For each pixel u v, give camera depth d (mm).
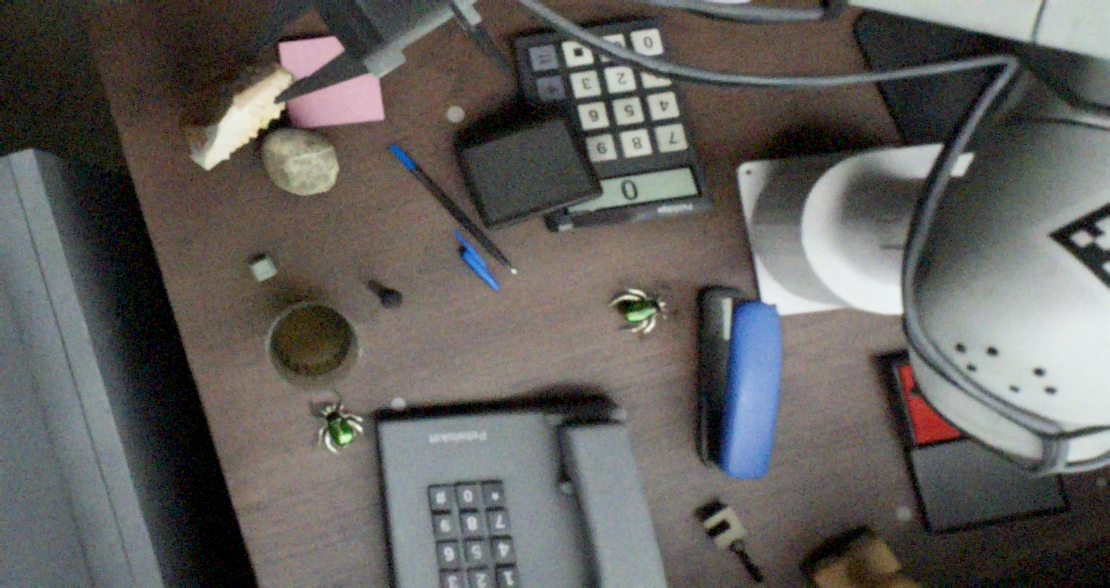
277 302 718
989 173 324
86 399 732
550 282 716
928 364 371
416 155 728
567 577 643
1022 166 314
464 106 731
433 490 666
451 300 716
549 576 644
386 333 714
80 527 722
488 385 709
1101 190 294
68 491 725
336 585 696
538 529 656
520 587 639
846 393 705
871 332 709
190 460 1006
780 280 699
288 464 705
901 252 575
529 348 712
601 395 707
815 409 704
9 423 641
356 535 700
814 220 644
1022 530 693
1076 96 301
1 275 728
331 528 700
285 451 706
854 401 704
